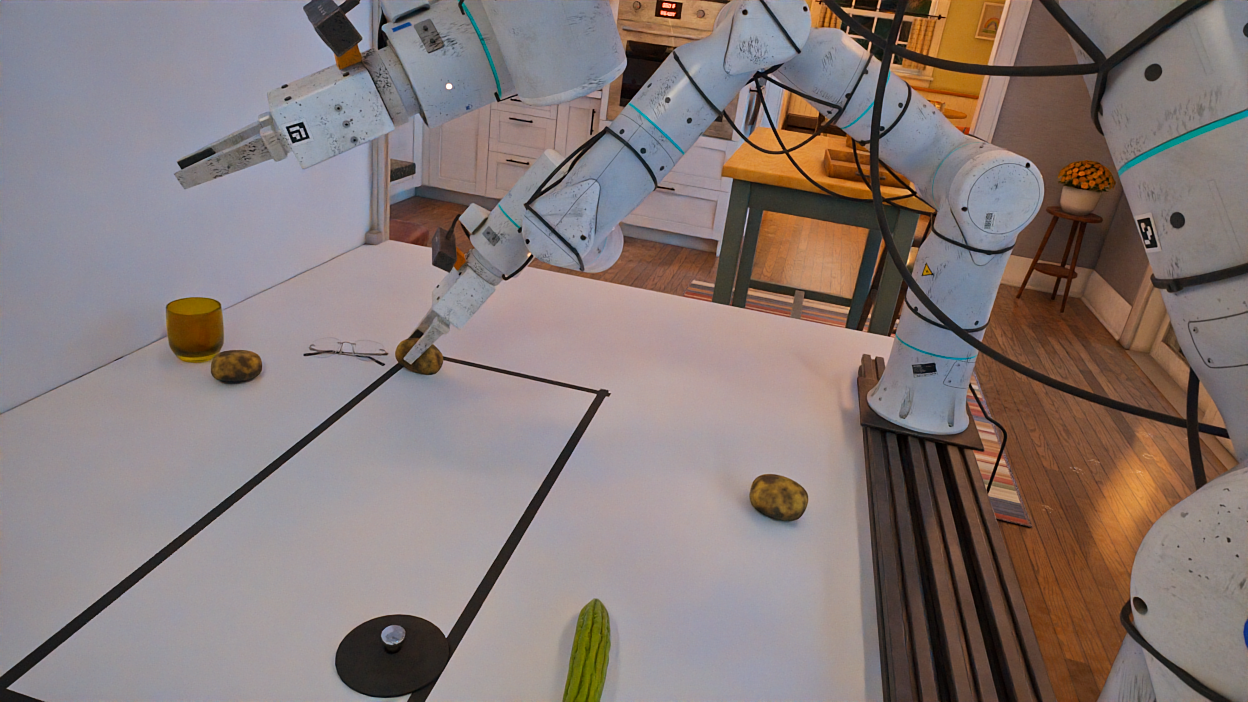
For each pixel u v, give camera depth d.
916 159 1.194
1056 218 4.745
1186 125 0.380
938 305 1.204
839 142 3.647
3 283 1.043
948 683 0.797
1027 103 4.856
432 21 0.716
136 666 0.732
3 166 1.011
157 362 1.258
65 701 0.690
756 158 2.956
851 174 2.762
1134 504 2.806
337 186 1.753
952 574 0.946
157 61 1.212
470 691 0.751
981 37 8.551
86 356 1.194
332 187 1.735
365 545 0.922
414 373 1.330
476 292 1.279
